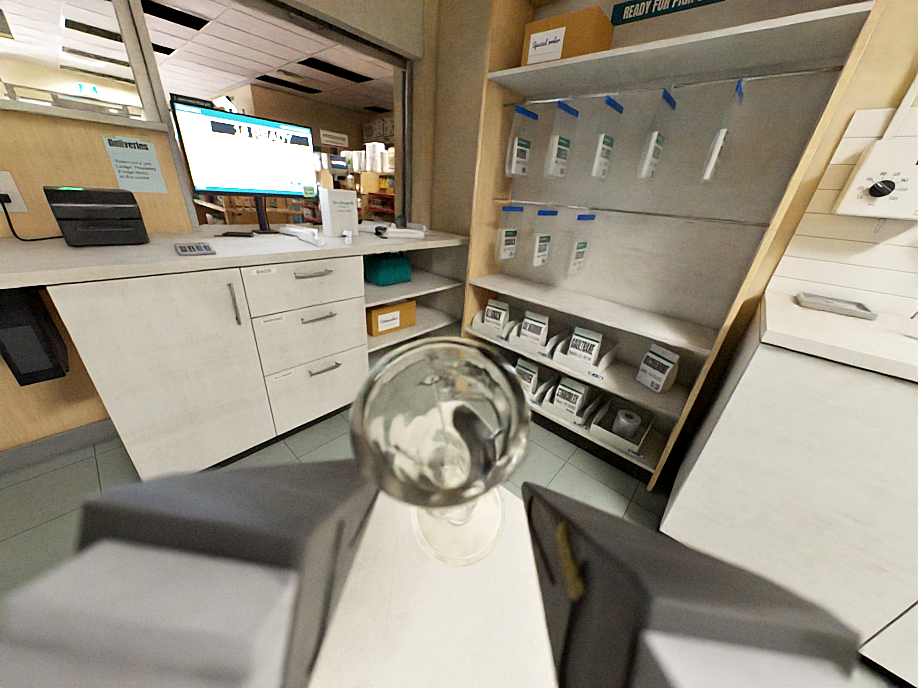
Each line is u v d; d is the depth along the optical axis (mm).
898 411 720
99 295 896
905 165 897
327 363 1526
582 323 1778
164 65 5902
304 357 1426
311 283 1336
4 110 1009
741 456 944
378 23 1647
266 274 1196
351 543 64
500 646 205
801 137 1085
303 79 5981
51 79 6770
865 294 1089
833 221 1092
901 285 1035
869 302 1088
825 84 1023
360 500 63
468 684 188
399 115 2133
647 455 1499
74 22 4351
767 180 1164
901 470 742
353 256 1439
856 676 919
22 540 1076
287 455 1489
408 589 230
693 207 1324
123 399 1011
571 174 1602
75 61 6048
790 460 871
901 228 1005
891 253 1031
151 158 1275
